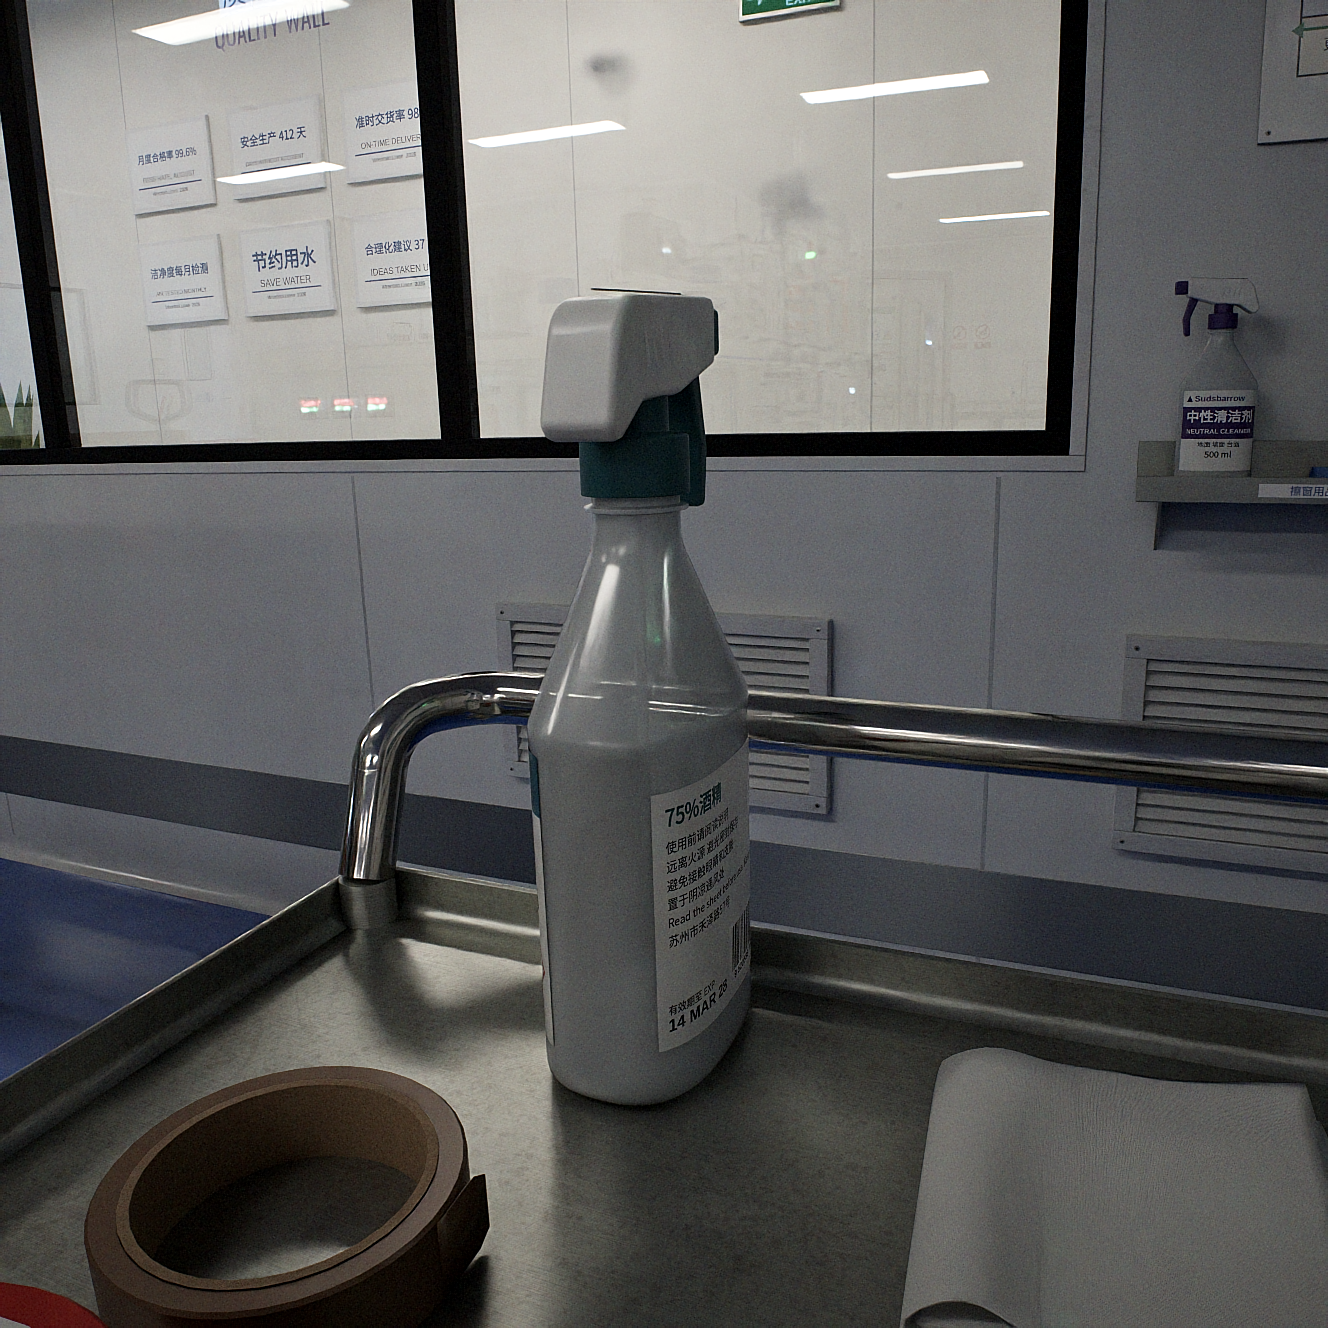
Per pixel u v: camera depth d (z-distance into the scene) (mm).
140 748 2402
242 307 4868
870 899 1789
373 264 4528
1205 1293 256
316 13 4395
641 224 4062
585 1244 290
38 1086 344
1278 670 1464
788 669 1740
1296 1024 350
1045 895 1673
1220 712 1505
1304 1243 270
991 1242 265
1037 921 1687
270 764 2255
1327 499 1286
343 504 2033
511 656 1931
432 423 4612
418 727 483
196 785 2353
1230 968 1587
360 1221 301
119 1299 245
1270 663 1456
